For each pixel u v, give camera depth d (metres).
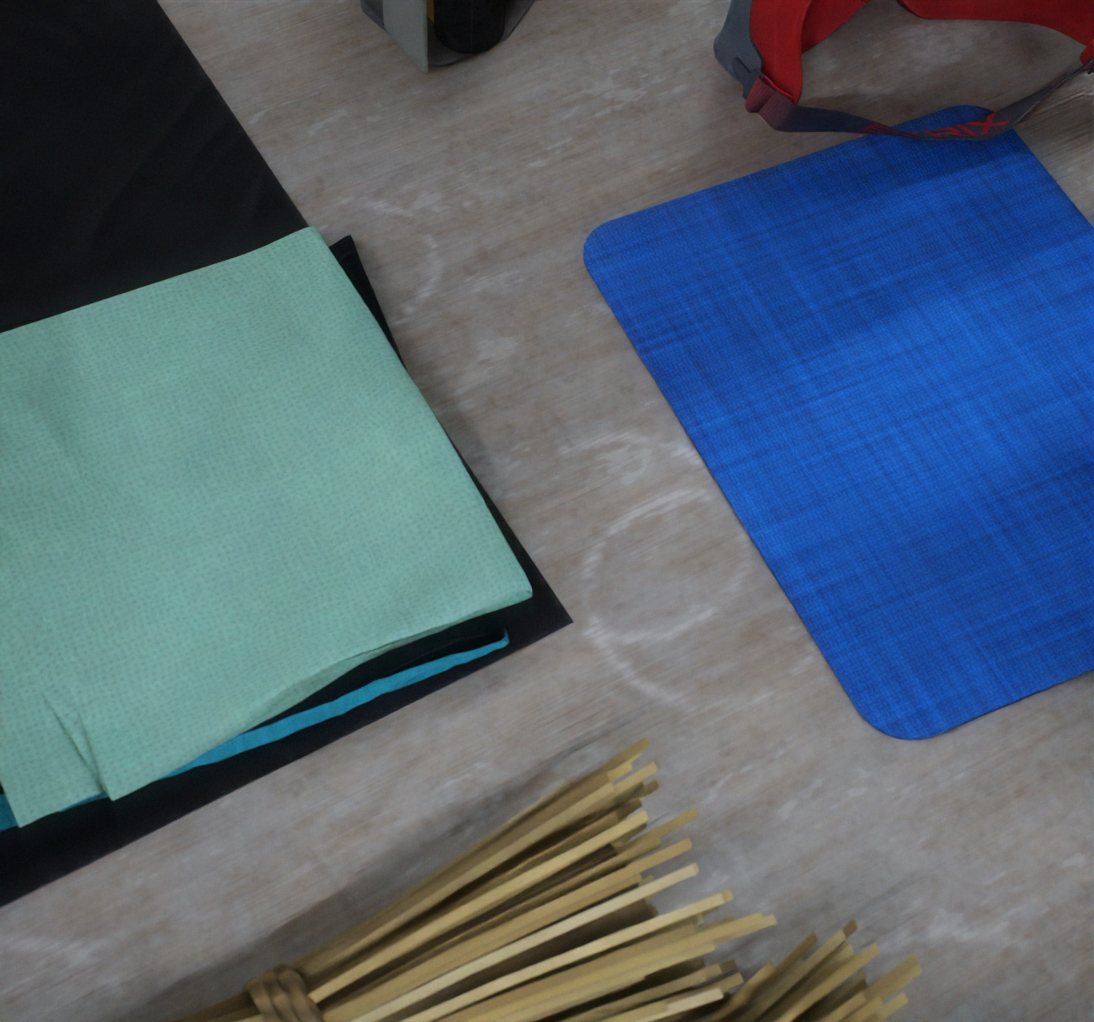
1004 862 0.575
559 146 0.731
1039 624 0.620
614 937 0.504
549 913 0.507
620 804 0.551
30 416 0.634
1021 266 0.705
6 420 0.633
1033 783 0.590
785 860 0.572
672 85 0.752
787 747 0.592
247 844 0.567
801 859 0.572
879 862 0.573
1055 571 0.631
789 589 0.622
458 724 0.591
